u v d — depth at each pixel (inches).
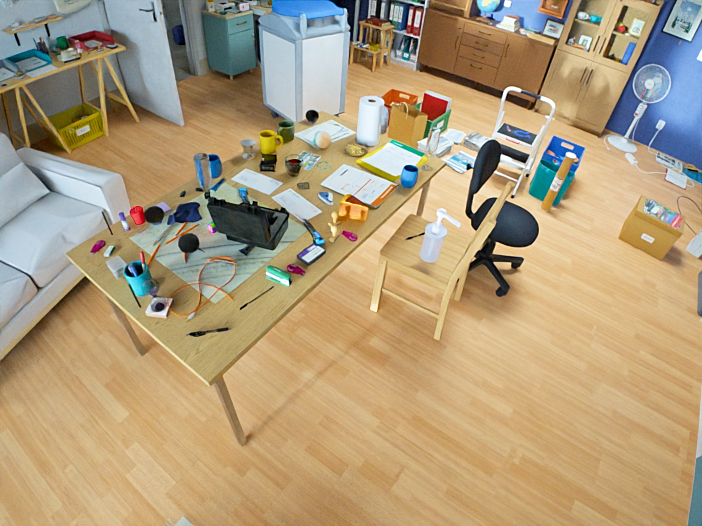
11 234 74.28
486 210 91.78
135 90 145.32
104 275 54.22
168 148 130.62
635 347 88.91
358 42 190.56
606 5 143.92
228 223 54.73
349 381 78.16
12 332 67.86
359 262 100.81
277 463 66.22
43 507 56.44
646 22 130.27
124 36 129.41
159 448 65.77
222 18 153.76
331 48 126.64
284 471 65.41
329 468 66.42
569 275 103.93
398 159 80.70
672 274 108.05
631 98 158.75
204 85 167.56
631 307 97.71
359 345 84.08
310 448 68.52
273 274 55.81
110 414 68.78
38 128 127.62
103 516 57.12
